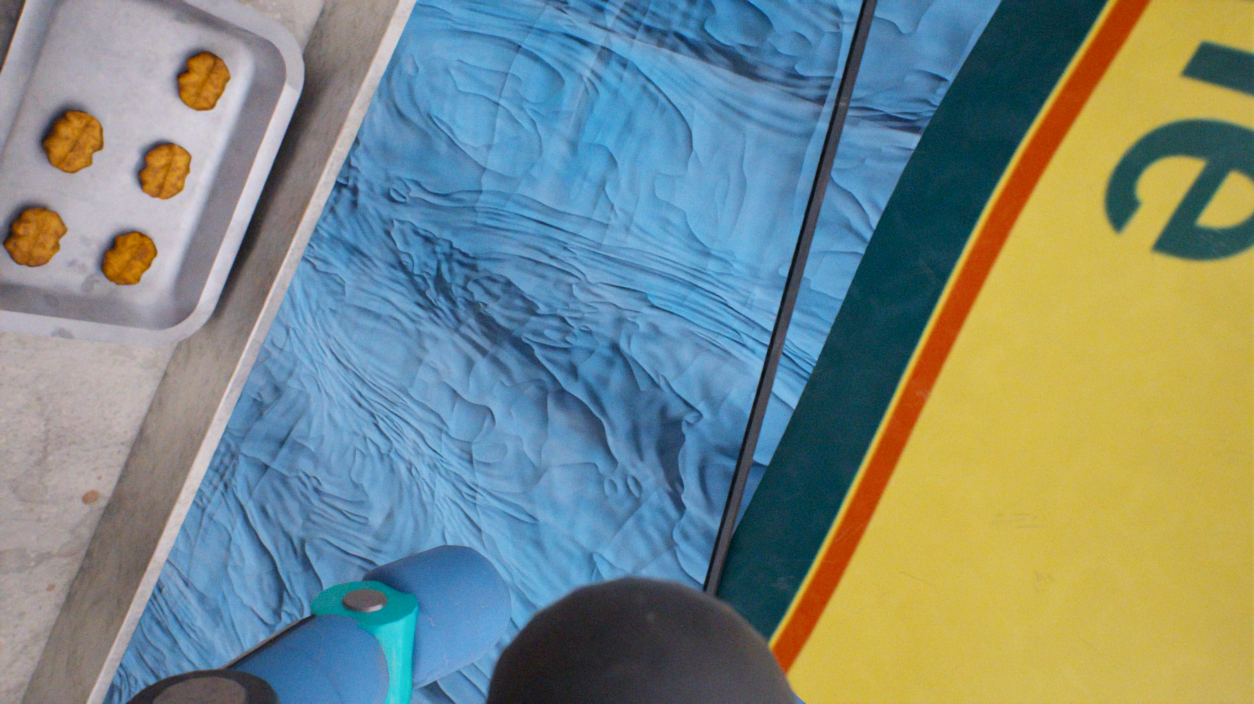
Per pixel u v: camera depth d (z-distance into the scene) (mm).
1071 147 519
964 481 542
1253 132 472
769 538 598
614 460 757
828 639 563
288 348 1034
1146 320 502
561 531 774
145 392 645
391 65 998
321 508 949
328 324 966
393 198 957
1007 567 520
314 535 947
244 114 596
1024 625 509
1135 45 505
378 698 112
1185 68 491
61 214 548
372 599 120
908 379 570
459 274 897
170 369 644
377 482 921
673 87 779
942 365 560
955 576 533
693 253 768
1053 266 528
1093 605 495
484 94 898
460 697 831
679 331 775
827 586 571
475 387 845
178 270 614
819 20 733
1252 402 471
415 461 888
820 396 598
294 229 595
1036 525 517
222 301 624
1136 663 479
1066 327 525
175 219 602
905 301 575
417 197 939
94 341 601
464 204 910
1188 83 489
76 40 513
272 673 101
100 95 534
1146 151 498
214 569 1026
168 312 609
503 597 134
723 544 605
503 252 887
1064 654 497
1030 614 509
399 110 982
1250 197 472
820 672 560
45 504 627
